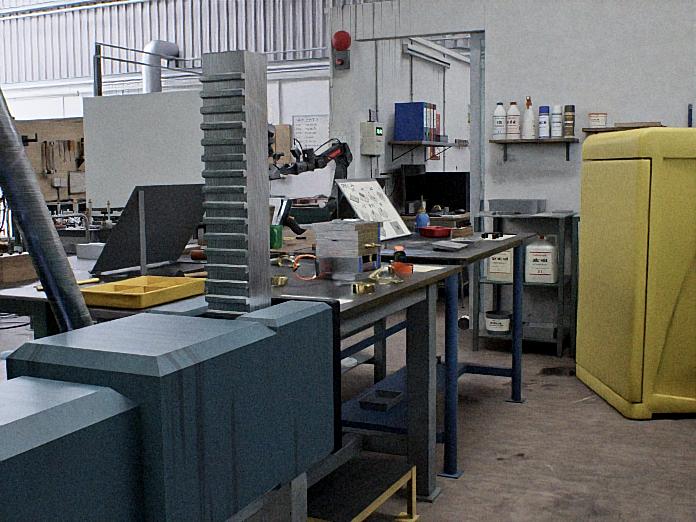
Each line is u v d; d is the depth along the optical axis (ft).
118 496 0.995
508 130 17.463
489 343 17.635
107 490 0.977
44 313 6.992
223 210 1.376
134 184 20.904
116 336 1.163
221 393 1.138
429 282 8.319
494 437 11.432
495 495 9.381
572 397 13.373
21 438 0.865
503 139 17.372
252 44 35.092
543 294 17.865
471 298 18.949
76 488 0.928
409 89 23.510
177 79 36.086
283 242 11.832
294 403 1.336
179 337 1.152
